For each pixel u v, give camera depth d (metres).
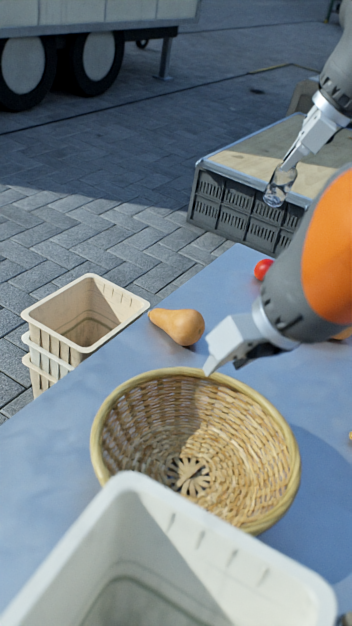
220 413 0.799
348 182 0.461
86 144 3.110
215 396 0.800
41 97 3.423
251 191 2.297
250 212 2.345
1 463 0.711
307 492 0.759
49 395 0.822
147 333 0.984
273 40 7.574
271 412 0.749
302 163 2.471
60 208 2.421
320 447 0.832
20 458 0.723
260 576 0.429
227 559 0.439
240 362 0.669
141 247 2.264
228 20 8.454
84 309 1.412
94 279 1.373
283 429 0.727
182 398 0.801
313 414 0.888
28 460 0.722
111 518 0.452
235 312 1.087
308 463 0.802
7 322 1.730
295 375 0.960
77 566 0.417
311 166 2.459
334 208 0.461
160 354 0.943
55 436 0.762
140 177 2.859
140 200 2.635
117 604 0.547
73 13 3.298
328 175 2.400
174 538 0.461
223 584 0.457
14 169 2.670
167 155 3.201
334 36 9.117
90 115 3.547
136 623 0.554
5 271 1.956
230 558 0.437
